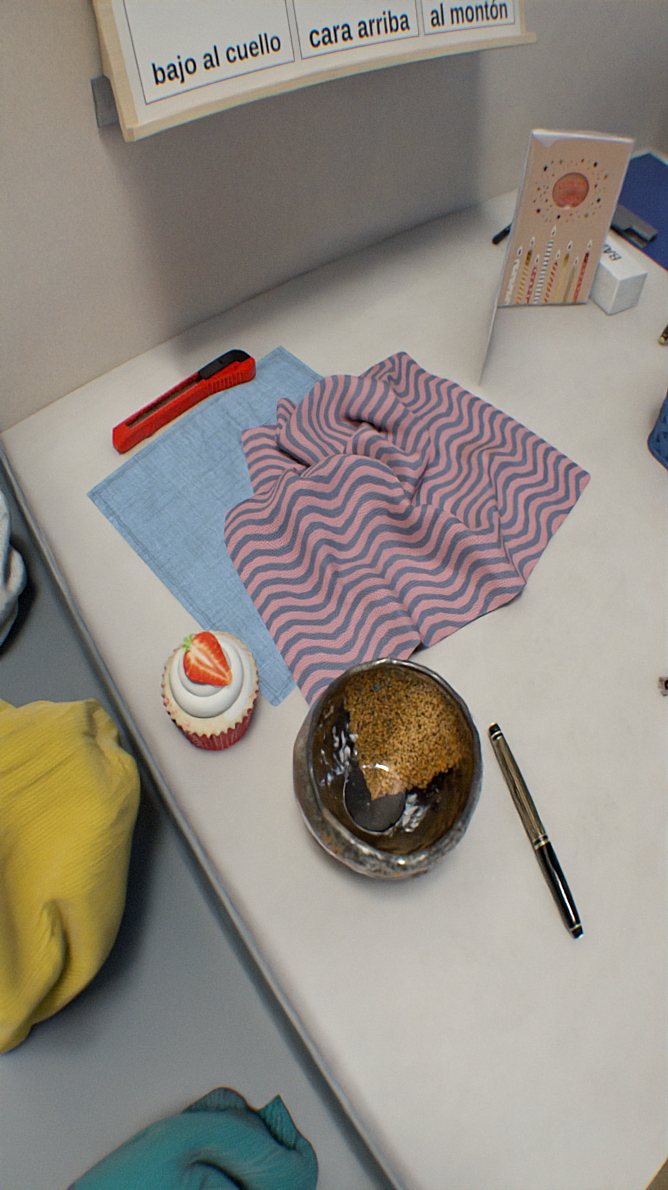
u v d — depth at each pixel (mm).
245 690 432
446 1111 352
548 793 450
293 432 570
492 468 580
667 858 427
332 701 417
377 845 408
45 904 295
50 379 606
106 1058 355
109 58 367
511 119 781
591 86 830
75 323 587
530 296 714
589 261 689
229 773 450
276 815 437
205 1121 298
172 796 327
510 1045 370
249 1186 306
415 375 646
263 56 424
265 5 407
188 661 404
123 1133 335
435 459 595
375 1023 376
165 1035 364
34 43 405
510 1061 366
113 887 321
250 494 568
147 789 436
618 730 474
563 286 710
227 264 661
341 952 396
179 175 560
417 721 433
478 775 367
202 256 635
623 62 836
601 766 460
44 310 557
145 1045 360
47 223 507
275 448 593
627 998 383
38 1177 318
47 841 308
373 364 659
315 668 488
